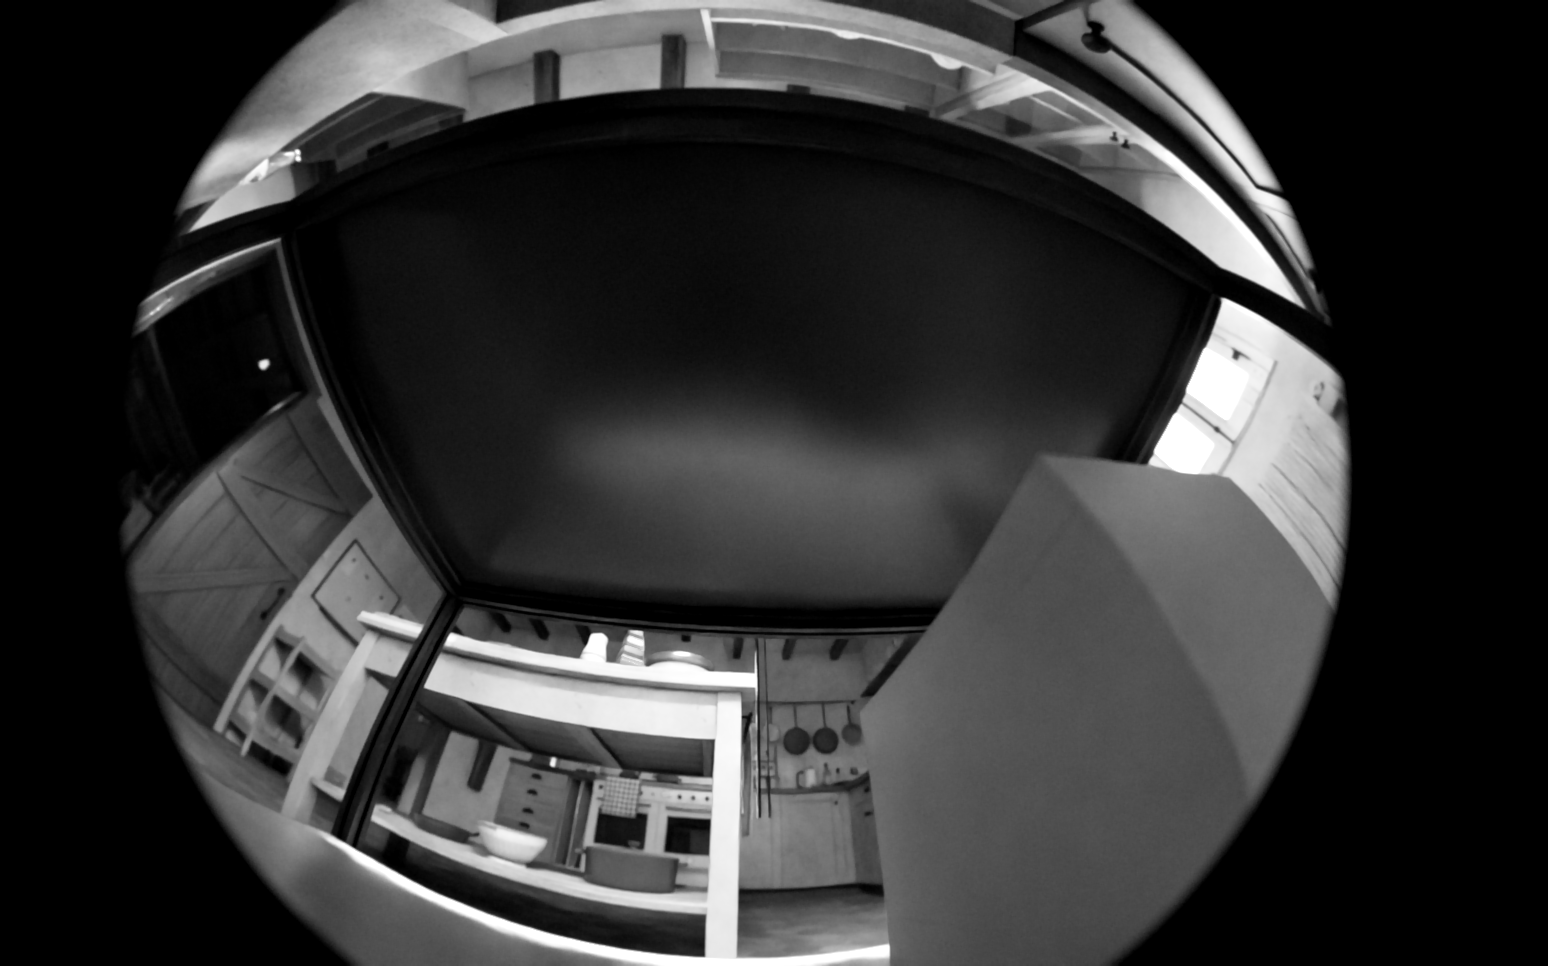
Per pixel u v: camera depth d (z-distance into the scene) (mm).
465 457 510
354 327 376
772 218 328
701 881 1960
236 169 199
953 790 191
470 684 1032
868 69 982
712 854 733
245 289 1697
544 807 2285
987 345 392
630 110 243
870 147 252
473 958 136
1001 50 226
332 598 1880
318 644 1699
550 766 2535
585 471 521
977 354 400
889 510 553
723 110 245
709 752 1108
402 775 3899
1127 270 307
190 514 814
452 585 664
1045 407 435
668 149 289
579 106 232
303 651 1374
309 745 680
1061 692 130
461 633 3445
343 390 392
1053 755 123
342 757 1649
